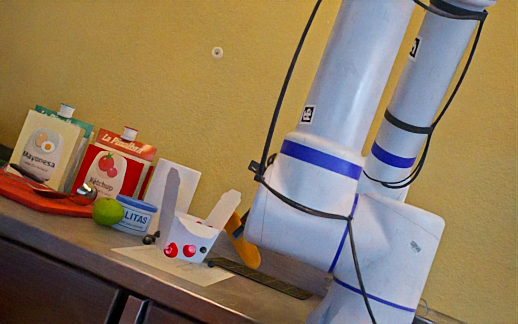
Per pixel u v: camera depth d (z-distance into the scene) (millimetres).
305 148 1166
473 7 1238
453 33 1263
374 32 1168
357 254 1152
